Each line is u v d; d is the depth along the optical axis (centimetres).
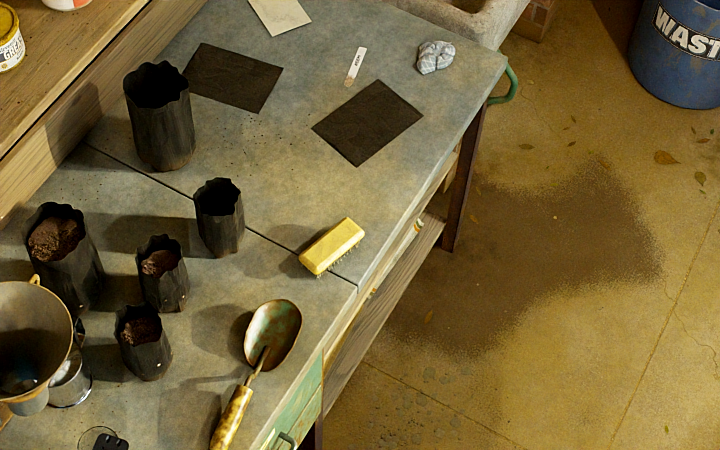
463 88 228.9
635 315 291.5
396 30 237.3
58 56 164.2
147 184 212.1
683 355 285.3
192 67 229.0
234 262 203.1
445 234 294.3
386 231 208.3
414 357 282.1
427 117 224.1
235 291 199.7
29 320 157.6
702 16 299.5
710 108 332.0
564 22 350.7
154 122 199.5
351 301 202.0
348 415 272.4
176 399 187.4
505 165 317.6
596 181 315.7
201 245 204.9
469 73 231.3
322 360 212.7
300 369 191.6
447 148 219.9
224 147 217.8
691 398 278.4
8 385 162.7
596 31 349.1
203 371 190.6
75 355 189.4
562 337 287.0
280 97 225.5
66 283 184.9
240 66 229.5
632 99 333.8
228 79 227.4
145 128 202.4
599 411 275.6
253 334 192.8
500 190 312.6
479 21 250.8
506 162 318.2
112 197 210.1
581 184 314.9
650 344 286.8
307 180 214.1
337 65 231.0
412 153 218.8
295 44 233.9
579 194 312.9
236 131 220.2
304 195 212.1
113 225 206.6
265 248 205.1
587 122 327.9
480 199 310.5
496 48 270.4
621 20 352.4
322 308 198.5
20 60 163.0
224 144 218.2
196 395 188.0
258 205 210.4
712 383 281.0
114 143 217.3
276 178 214.1
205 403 187.2
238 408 182.7
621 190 314.3
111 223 206.8
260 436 185.1
